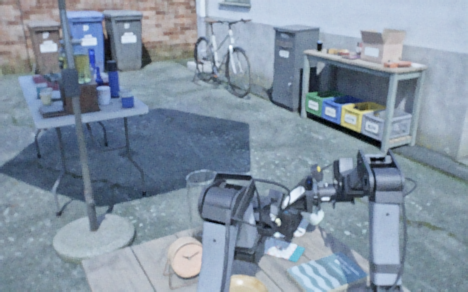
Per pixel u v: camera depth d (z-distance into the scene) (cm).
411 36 408.0
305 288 113.6
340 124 456.9
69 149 411.7
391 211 95.0
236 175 91.3
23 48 742.3
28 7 730.3
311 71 518.8
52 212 299.1
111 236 256.6
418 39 401.9
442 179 350.1
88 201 253.0
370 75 461.9
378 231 95.6
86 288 225.0
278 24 591.9
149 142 430.0
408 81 420.2
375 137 410.2
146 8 830.1
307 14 534.6
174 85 667.4
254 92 628.2
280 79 532.8
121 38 744.4
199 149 412.2
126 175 356.6
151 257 129.4
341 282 115.9
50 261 246.7
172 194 324.8
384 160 101.3
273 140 436.0
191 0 870.2
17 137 443.3
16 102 571.9
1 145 421.5
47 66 715.1
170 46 878.2
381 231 95.6
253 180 89.9
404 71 379.7
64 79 224.3
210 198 84.2
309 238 139.1
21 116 512.5
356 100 487.0
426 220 289.6
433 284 228.3
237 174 90.9
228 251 81.9
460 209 304.0
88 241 251.4
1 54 732.0
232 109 542.0
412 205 309.1
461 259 249.0
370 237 97.7
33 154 399.6
